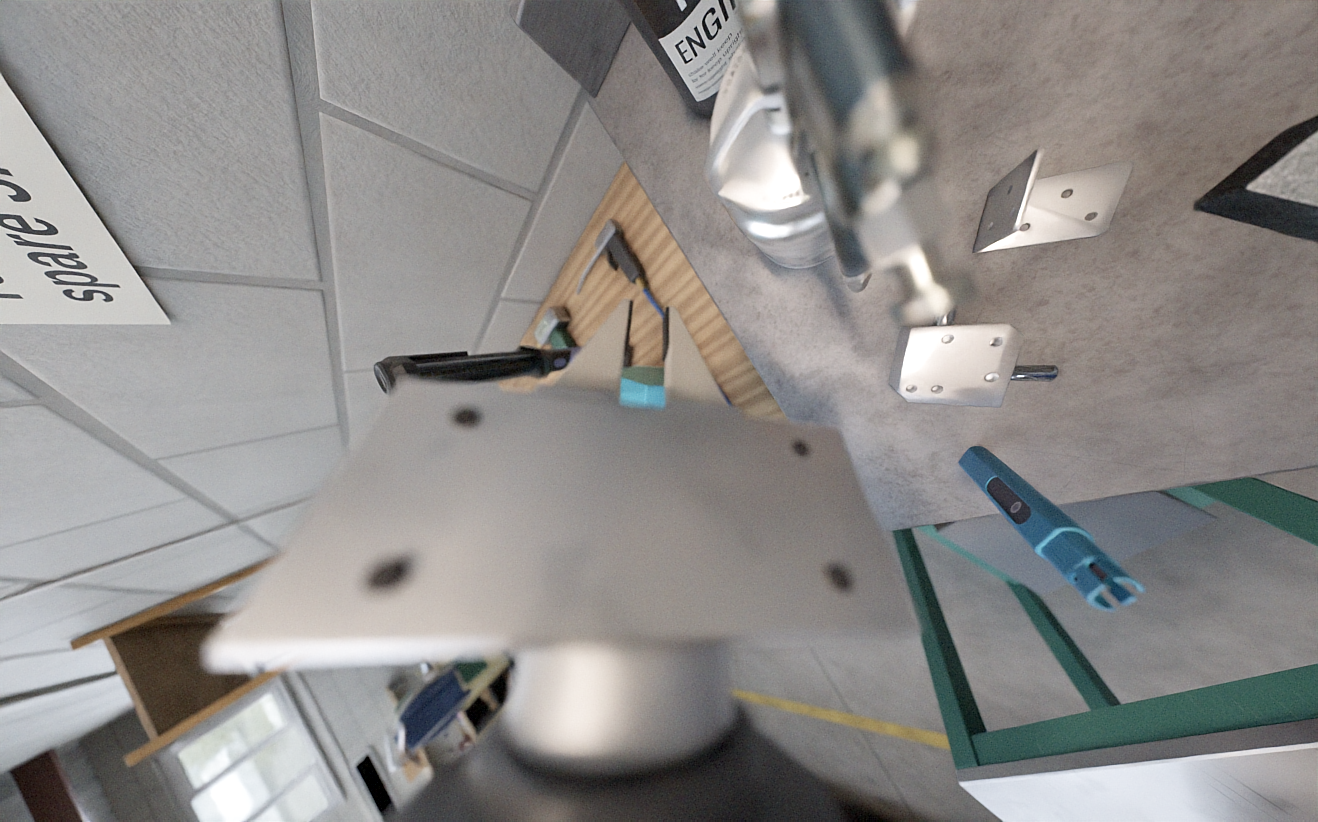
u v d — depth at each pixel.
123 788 2.941
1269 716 0.224
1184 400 0.175
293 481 0.733
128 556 0.641
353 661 4.253
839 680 1.414
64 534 0.491
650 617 0.053
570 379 0.105
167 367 0.348
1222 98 0.144
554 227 0.469
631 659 0.050
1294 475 0.614
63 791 2.396
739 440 0.081
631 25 0.280
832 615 0.060
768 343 0.299
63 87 0.179
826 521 0.072
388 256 0.371
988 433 0.227
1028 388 0.209
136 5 0.170
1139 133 0.158
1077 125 0.167
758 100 0.108
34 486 0.390
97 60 0.177
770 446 0.082
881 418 0.264
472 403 0.070
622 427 0.075
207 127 0.218
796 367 0.291
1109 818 0.283
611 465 0.069
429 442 0.063
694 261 0.316
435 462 0.061
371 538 0.051
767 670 1.671
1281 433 0.161
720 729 0.053
